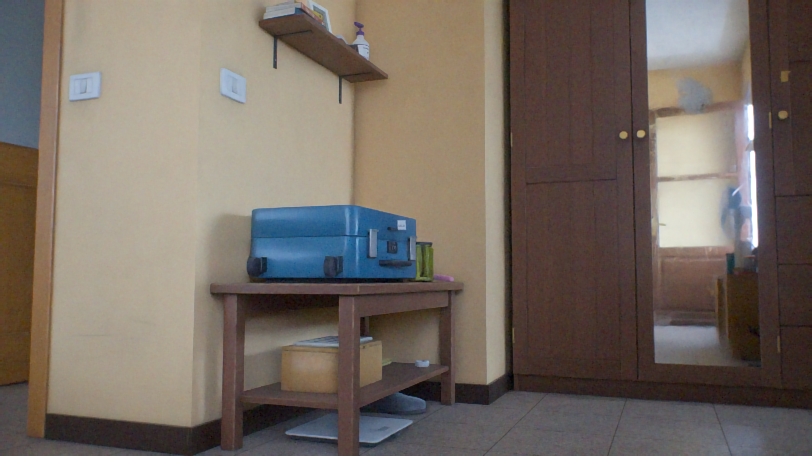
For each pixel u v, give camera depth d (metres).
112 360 1.916
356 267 1.831
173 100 1.902
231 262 1.989
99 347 1.936
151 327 1.874
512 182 2.873
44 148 2.053
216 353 1.913
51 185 2.032
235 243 2.010
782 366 2.464
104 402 1.916
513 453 1.821
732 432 2.074
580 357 2.729
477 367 2.551
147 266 1.894
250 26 2.112
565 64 2.833
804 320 2.448
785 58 2.529
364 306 1.826
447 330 2.523
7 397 2.656
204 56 1.895
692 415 2.331
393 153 2.738
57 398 1.980
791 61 2.521
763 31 2.562
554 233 2.801
